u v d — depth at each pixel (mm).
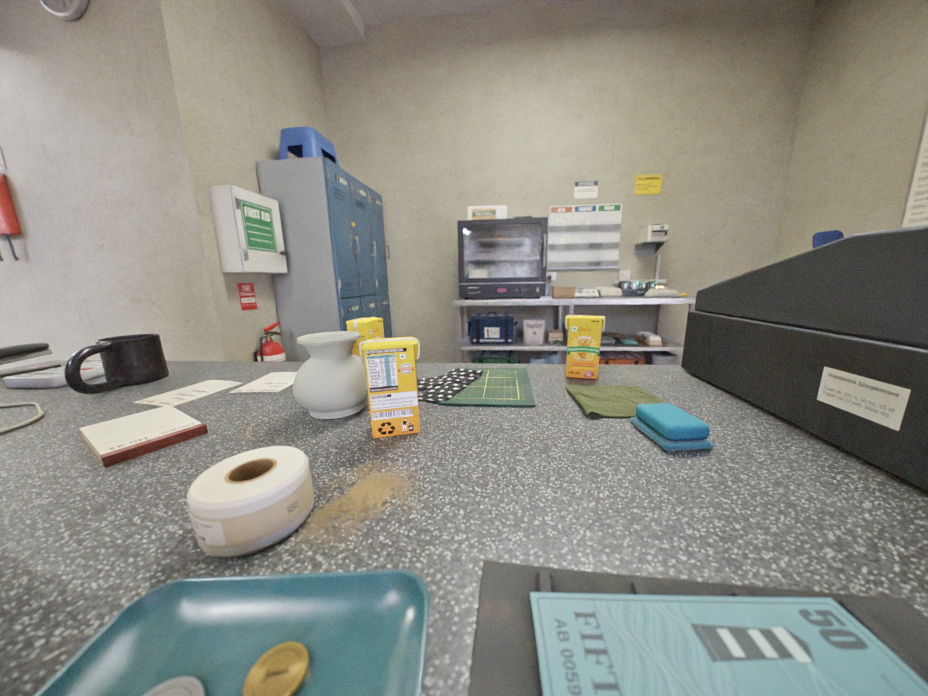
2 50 1487
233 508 185
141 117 1490
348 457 305
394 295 2976
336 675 131
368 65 2579
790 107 2346
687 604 153
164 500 246
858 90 1932
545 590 162
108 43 1431
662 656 131
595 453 304
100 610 161
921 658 131
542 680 124
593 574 175
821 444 310
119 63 1446
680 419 312
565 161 2585
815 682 120
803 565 180
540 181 2637
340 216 2052
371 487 259
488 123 2583
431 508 234
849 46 1977
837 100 2060
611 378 532
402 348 326
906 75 1688
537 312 2874
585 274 2761
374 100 2631
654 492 246
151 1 1374
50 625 154
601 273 2745
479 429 358
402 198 2780
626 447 313
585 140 2537
